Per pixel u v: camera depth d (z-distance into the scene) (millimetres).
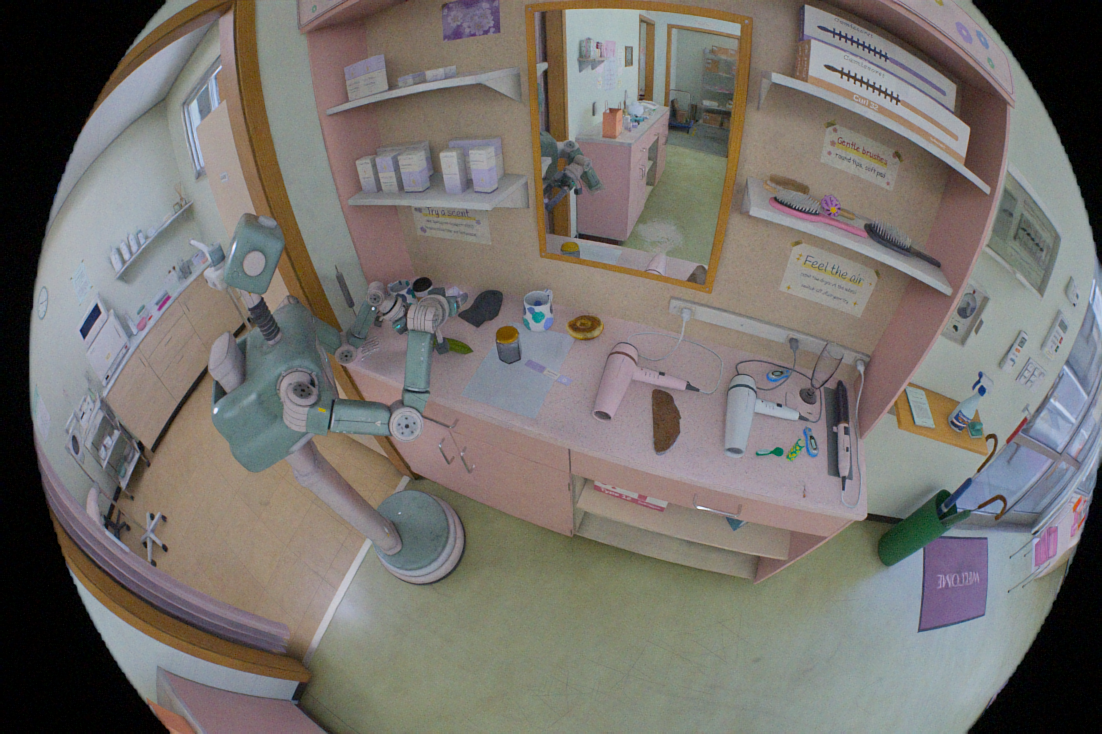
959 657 592
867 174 575
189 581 1068
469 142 852
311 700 868
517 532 1556
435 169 998
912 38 239
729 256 886
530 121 812
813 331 920
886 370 763
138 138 848
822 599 1207
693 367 1030
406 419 693
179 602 510
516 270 1178
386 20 645
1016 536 890
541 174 902
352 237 1015
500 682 1097
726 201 779
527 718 987
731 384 915
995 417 715
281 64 510
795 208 579
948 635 763
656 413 917
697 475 814
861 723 659
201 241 2073
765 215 602
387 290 1242
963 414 677
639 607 1315
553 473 1070
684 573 1400
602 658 1172
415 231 1204
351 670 1039
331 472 966
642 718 972
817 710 820
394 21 647
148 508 1281
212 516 1414
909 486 1159
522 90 754
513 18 611
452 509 1543
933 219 536
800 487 767
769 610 1229
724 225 823
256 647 857
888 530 1353
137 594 324
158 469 1530
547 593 1370
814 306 870
